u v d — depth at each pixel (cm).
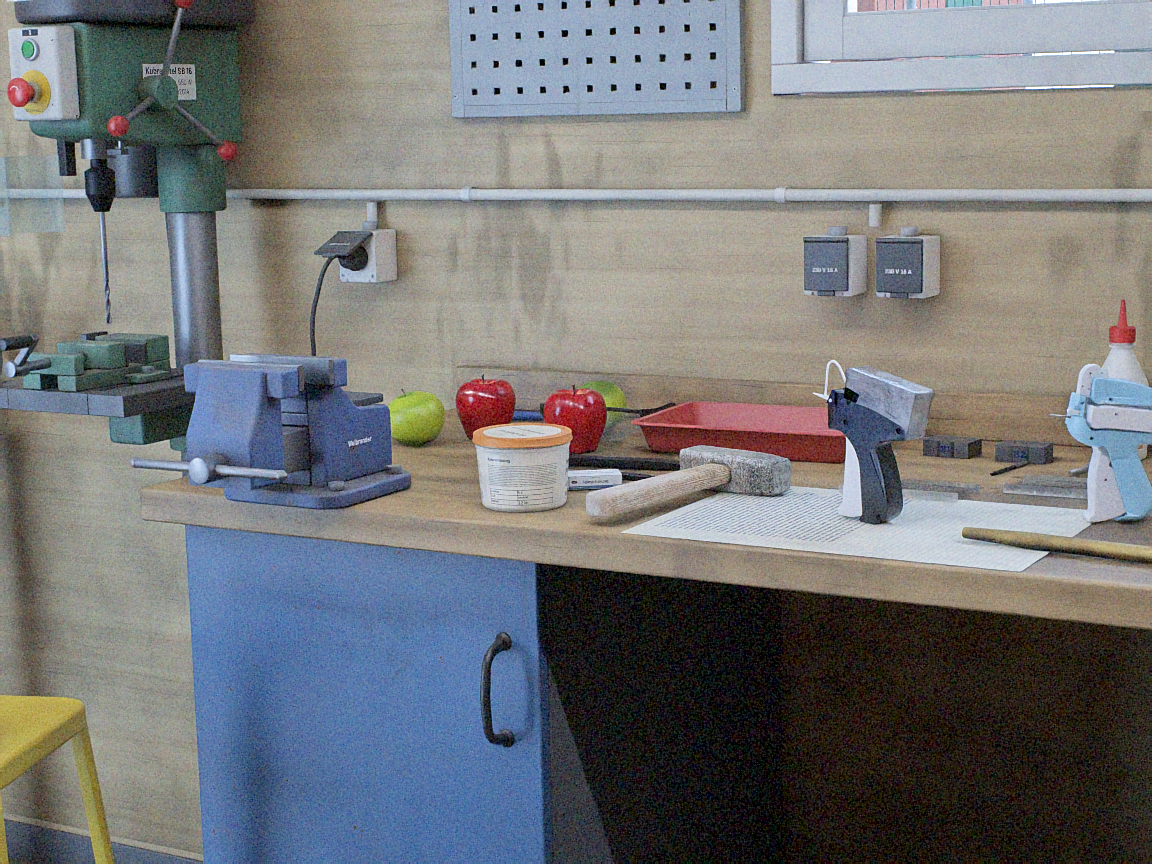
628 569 204.4
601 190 278.2
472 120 289.4
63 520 343.0
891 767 271.4
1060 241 248.9
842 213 262.8
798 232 266.4
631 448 255.4
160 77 280.3
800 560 194.4
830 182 263.0
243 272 314.9
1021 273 252.0
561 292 286.2
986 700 263.0
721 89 267.0
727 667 258.9
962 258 255.5
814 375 268.3
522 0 280.3
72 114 272.8
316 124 303.5
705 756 254.8
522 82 282.3
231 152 289.4
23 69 273.0
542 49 279.8
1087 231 247.0
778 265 268.6
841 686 273.3
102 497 337.5
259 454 213.9
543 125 283.6
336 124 301.6
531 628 217.6
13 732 219.7
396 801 230.7
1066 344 250.4
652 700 241.1
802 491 224.2
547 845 221.7
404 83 294.3
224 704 241.8
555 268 286.1
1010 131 249.9
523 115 283.0
